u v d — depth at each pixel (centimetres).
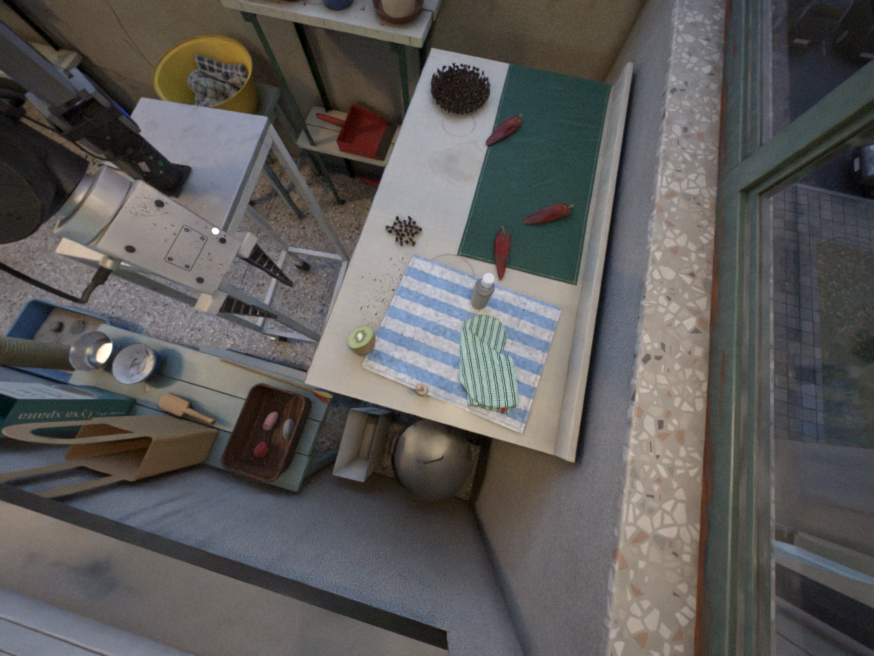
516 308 55.1
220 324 137.5
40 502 44.3
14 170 14.5
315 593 41.7
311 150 121.4
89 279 142.7
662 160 39.7
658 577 28.0
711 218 37.5
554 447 49.6
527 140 65.0
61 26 121.8
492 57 91.0
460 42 89.5
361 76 107.8
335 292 120.0
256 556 52.2
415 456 97.3
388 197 61.4
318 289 141.9
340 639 38.4
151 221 23.2
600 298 53.4
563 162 63.6
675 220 37.4
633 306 42.6
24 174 14.9
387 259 58.0
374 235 59.2
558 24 79.6
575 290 56.5
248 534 57.7
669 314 34.4
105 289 141.5
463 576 64.3
